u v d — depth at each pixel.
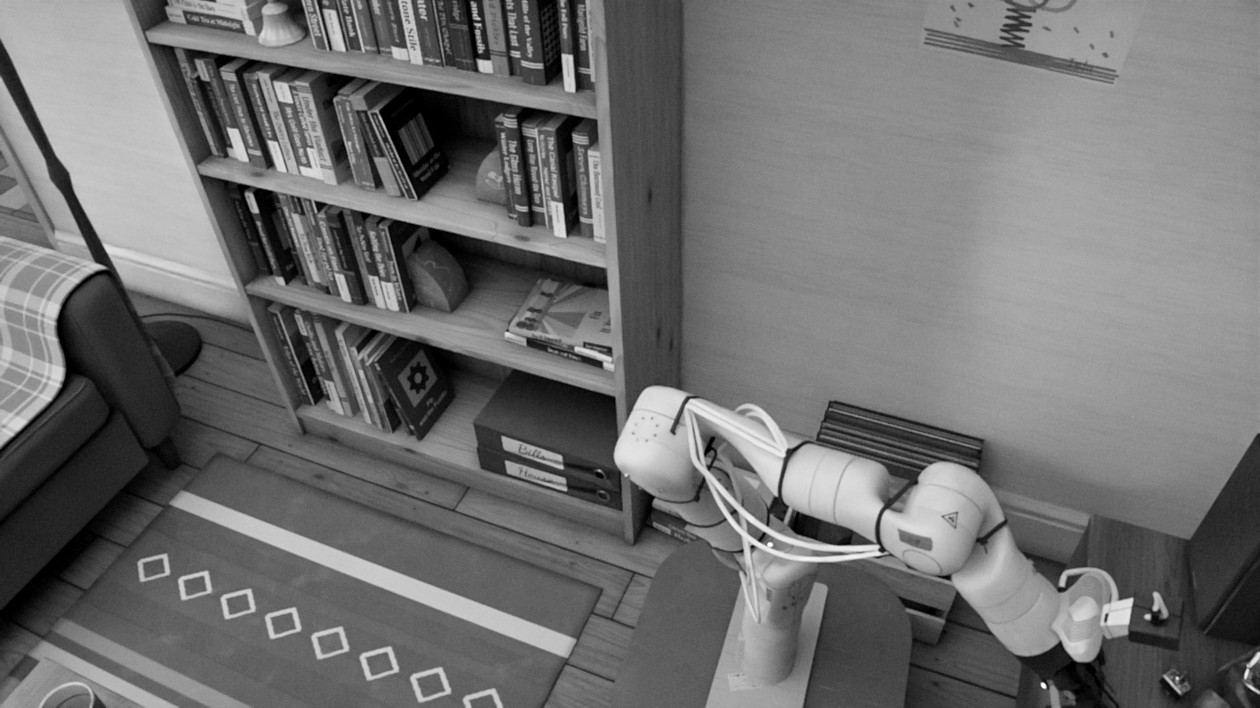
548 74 1.416
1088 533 1.423
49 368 1.887
